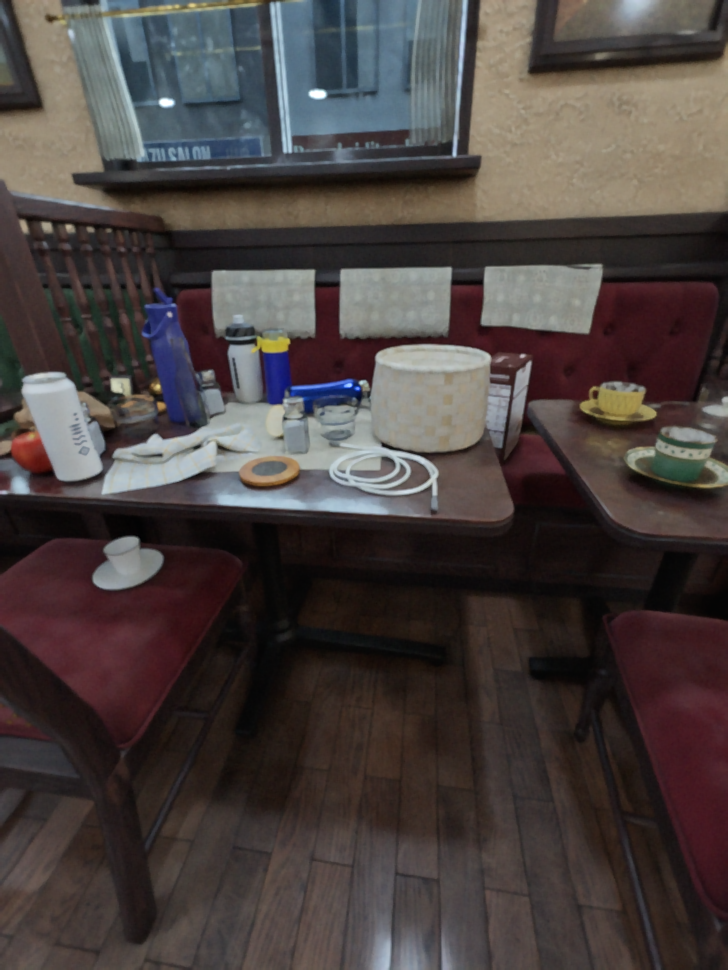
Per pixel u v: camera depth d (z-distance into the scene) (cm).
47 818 84.0
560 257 137.5
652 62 114.5
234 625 118.9
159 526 139.6
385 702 104.0
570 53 114.1
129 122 131.1
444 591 138.5
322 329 145.7
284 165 125.6
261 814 83.6
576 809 83.6
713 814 48.8
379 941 68.0
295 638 114.8
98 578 82.8
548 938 68.1
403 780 88.5
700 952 46.4
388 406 77.4
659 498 62.3
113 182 133.7
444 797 85.6
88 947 68.3
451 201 135.0
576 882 74.0
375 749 94.1
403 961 66.1
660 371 136.8
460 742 95.2
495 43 117.4
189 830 81.5
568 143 125.0
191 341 153.7
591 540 120.9
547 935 68.4
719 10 108.1
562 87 119.7
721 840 47.0
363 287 139.9
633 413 90.0
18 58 130.8
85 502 66.3
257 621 128.2
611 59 114.2
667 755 56.9
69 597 79.6
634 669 68.6
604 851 77.7
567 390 142.3
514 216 134.6
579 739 94.1
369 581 142.7
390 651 112.2
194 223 147.6
